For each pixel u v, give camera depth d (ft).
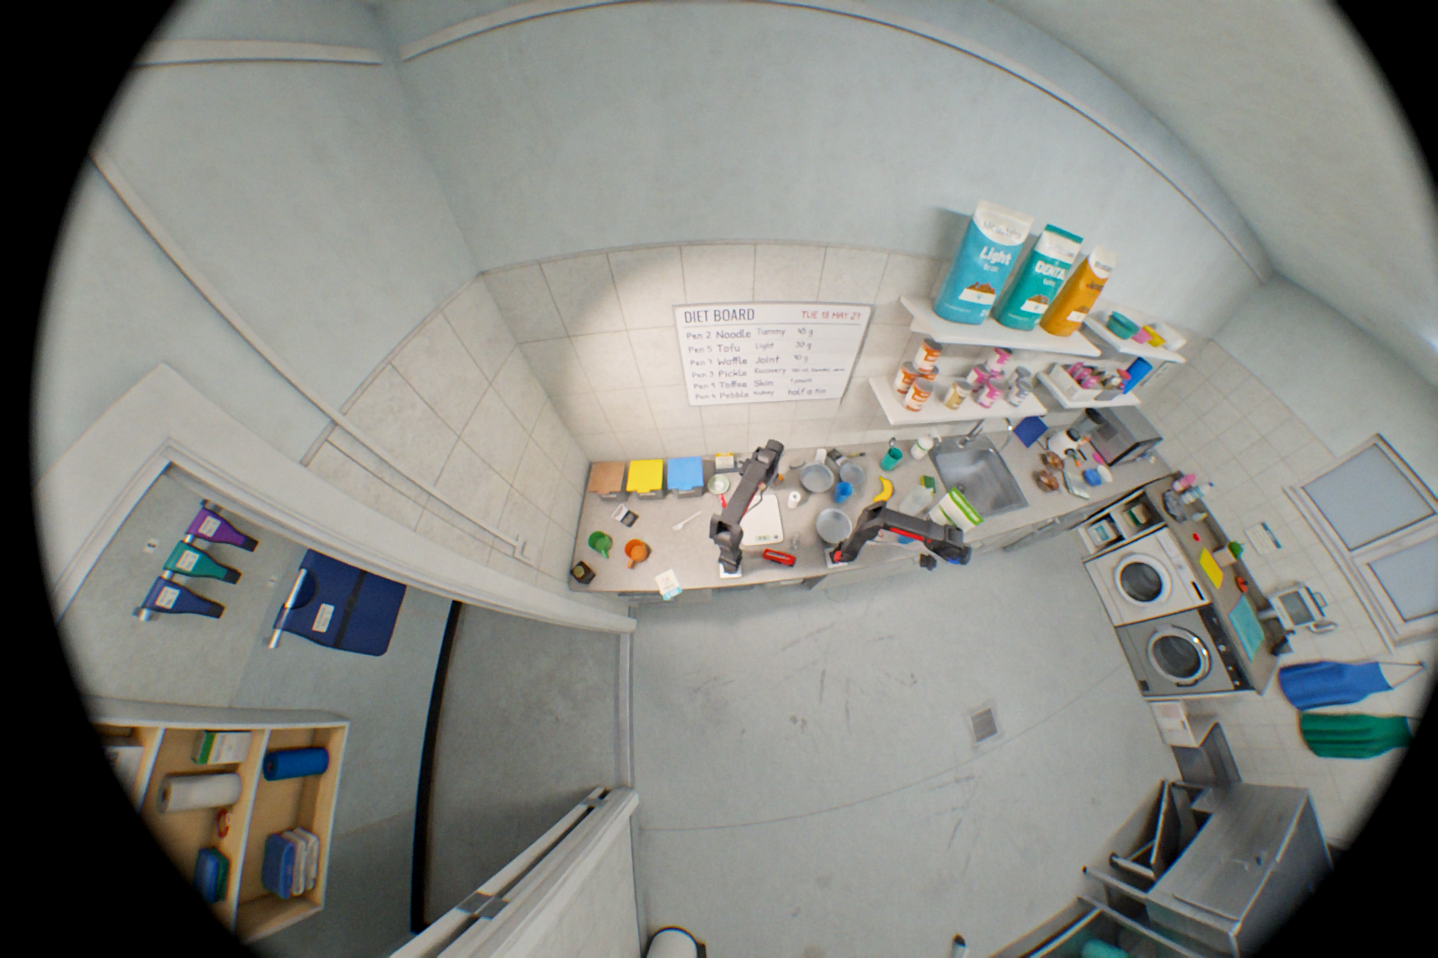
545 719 4.061
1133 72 0.803
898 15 1.016
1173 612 3.647
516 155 1.474
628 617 5.158
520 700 4.189
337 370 0.945
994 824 2.850
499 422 2.451
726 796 3.576
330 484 0.873
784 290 2.751
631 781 3.600
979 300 2.333
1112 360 3.959
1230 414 3.347
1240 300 2.650
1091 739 3.451
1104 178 1.698
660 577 3.513
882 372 3.763
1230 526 3.257
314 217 0.668
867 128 1.661
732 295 2.735
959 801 3.264
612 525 3.910
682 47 1.181
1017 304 2.421
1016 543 6.168
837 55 1.269
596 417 3.793
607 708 4.392
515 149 1.441
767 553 3.584
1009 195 1.996
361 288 1.031
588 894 1.493
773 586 5.980
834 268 2.605
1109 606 5.191
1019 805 2.980
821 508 4.235
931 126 1.617
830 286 2.754
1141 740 3.075
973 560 6.512
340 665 2.200
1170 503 4.108
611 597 4.474
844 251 2.474
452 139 1.236
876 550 3.843
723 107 1.515
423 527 1.489
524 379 2.881
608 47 1.102
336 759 1.361
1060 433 4.880
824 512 4.026
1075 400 3.572
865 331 3.226
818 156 1.829
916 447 4.719
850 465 4.590
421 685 3.487
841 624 5.682
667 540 3.838
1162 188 1.604
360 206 0.901
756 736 4.294
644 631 5.425
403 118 0.958
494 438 2.367
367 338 1.117
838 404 4.175
